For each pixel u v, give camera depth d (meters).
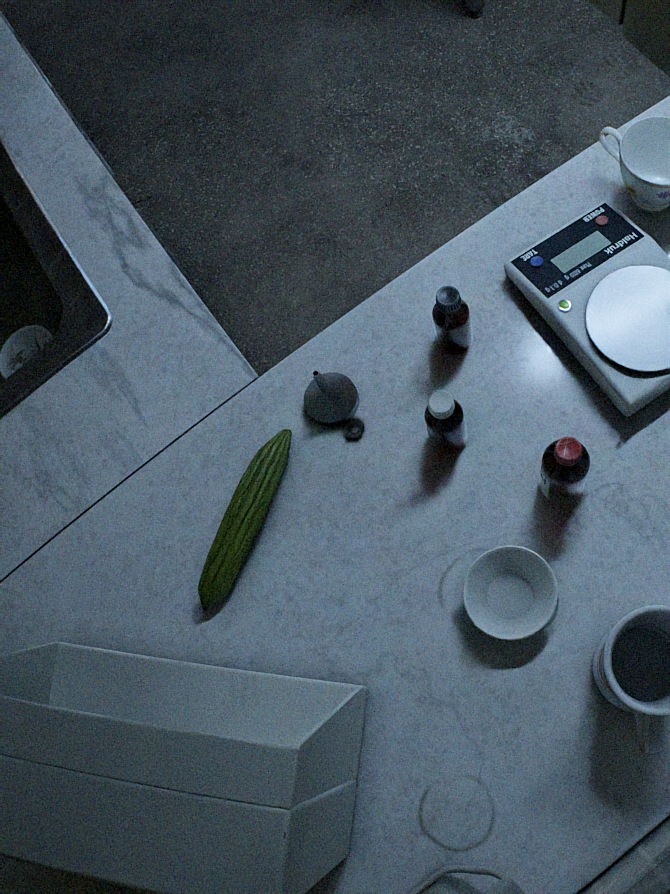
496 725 0.738
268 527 0.785
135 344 0.835
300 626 0.761
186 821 0.500
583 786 0.724
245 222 1.895
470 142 1.951
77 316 0.842
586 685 0.748
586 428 0.811
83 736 0.513
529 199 0.879
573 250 0.822
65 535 0.782
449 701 0.744
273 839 0.498
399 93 1.992
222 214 1.901
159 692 0.722
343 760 0.663
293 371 0.827
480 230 0.868
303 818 0.536
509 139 1.953
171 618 0.762
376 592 0.769
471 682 0.748
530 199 0.879
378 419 0.813
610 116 1.973
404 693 0.745
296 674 0.749
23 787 0.503
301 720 0.717
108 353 0.833
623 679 0.741
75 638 0.756
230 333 1.819
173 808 0.502
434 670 0.751
